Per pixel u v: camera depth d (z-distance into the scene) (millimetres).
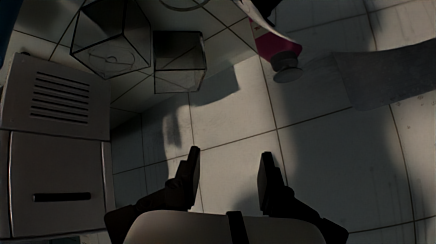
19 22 213
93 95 361
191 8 284
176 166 533
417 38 83
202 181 482
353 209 304
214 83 495
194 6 284
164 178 554
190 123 522
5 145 218
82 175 310
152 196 131
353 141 319
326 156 342
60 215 261
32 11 207
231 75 471
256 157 415
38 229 227
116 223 111
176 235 92
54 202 259
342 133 331
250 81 442
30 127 255
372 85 301
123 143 689
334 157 334
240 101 450
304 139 367
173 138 550
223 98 476
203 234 94
